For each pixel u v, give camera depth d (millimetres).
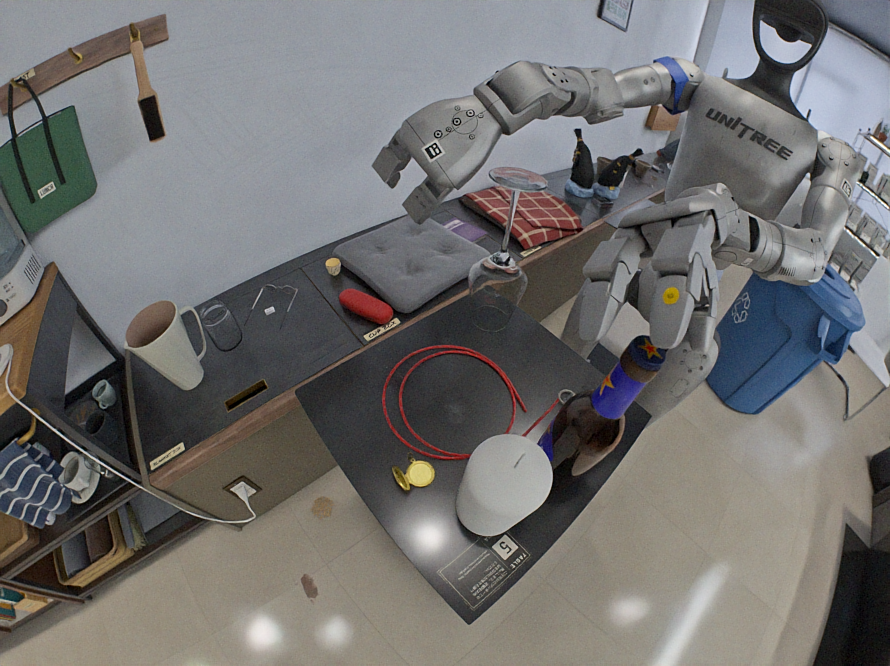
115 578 517
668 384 581
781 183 298
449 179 288
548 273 1238
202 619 572
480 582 272
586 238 1307
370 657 613
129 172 469
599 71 325
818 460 1037
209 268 772
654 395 613
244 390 644
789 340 899
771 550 784
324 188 897
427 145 277
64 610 364
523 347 484
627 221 226
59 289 412
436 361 454
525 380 445
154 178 525
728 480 1011
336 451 354
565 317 1560
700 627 643
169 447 521
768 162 296
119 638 412
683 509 944
